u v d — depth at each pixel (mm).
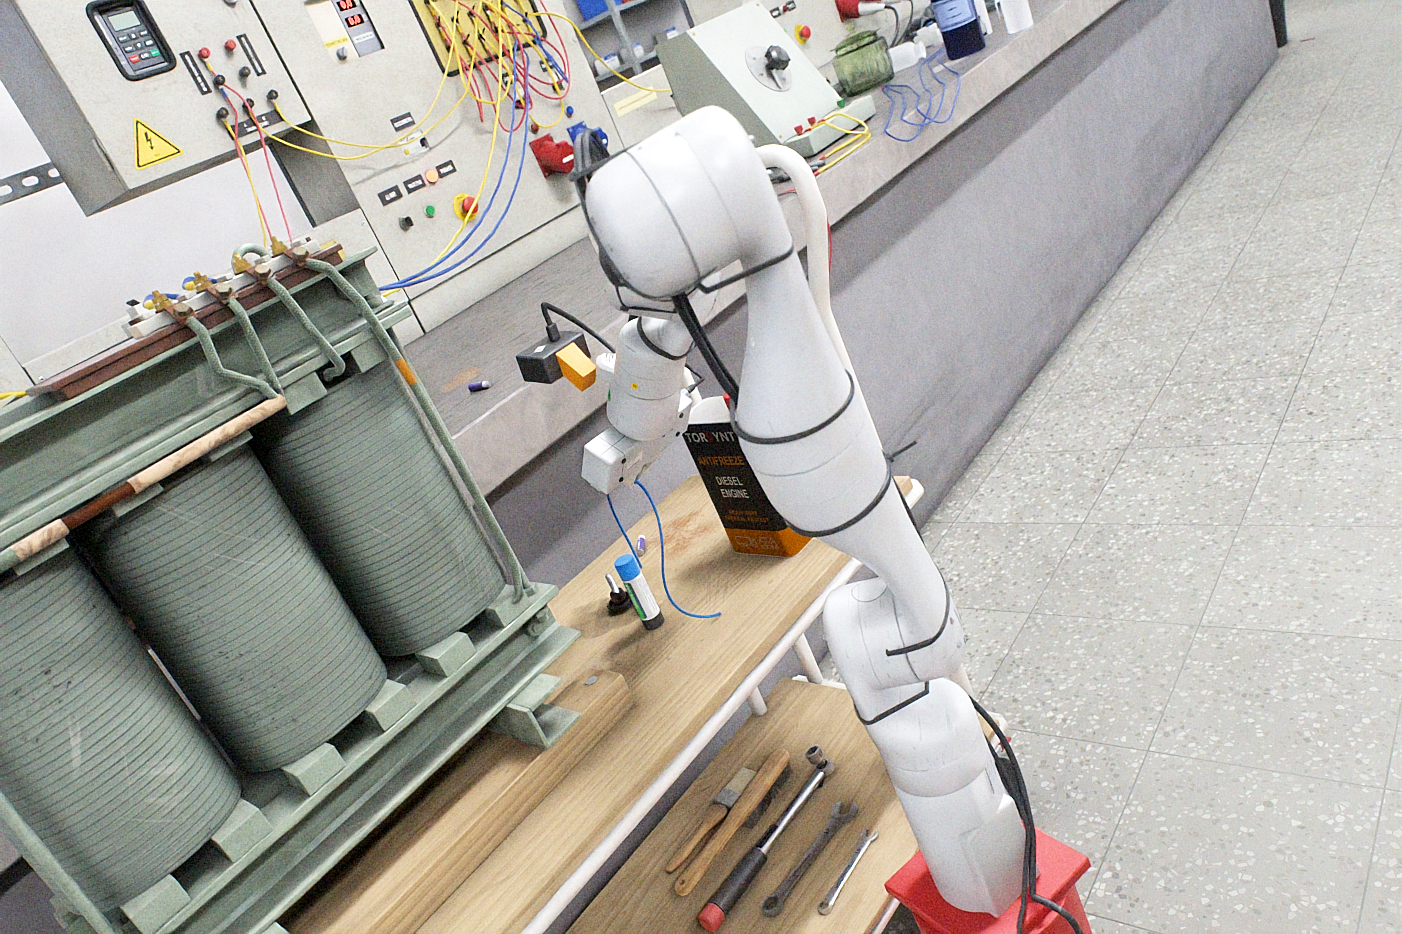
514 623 1012
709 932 1306
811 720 1598
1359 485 1879
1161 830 1404
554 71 2537
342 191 2149
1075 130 3108
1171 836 1389
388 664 1013
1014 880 916
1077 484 2264
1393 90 3781
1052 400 2670
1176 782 1463
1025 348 2793
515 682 1033
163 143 1859
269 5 2016
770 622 1125
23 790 750
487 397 1493
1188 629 1726
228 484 844
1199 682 1613
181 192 4695
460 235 2314
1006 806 899
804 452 696
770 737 1602
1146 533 2007
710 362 736
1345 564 1714
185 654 847
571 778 1017
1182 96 3848
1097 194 3209
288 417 895
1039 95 2934
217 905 854
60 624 760
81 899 766
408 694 933
